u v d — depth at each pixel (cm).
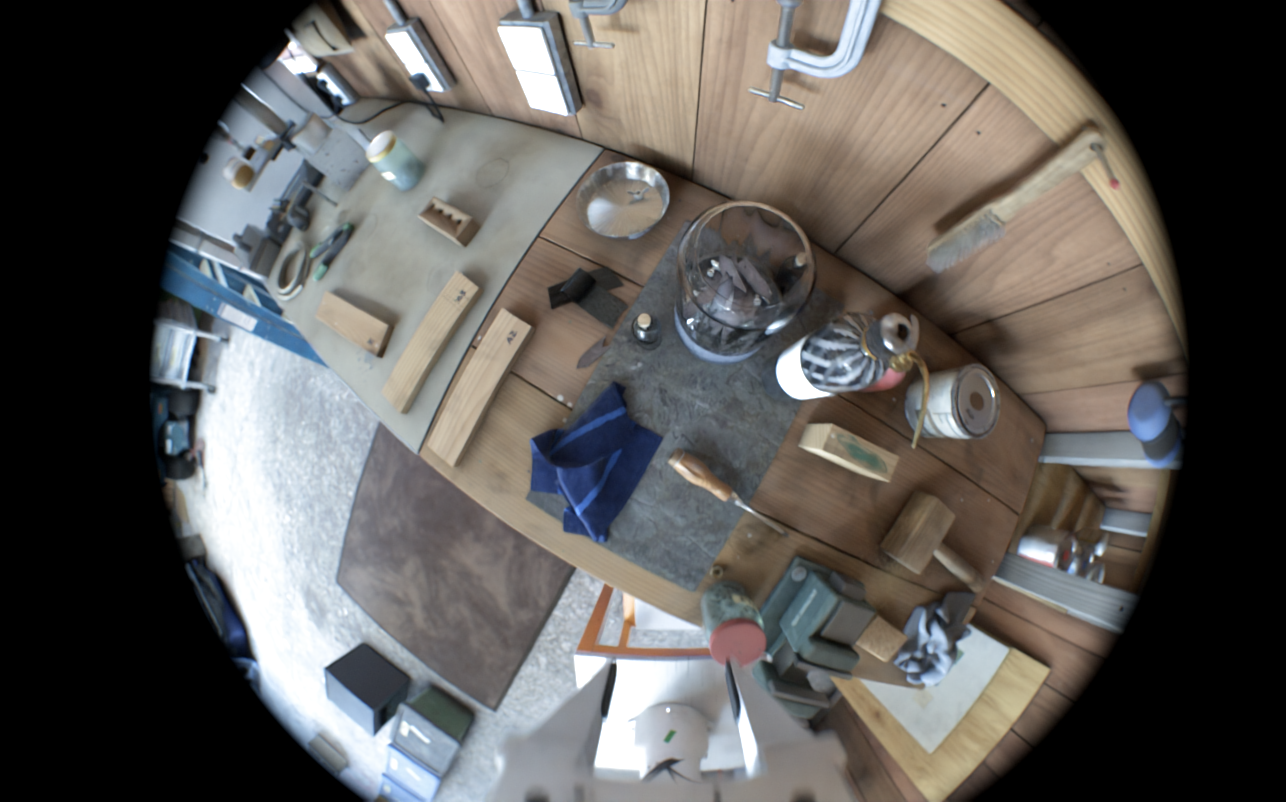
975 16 10.3
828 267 53.6
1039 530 48.2
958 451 49.8
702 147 46.6
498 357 50.2
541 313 52.9
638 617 110.1
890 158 30.8
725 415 50.7
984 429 38.1
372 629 128.9
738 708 9.5
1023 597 70.2
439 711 110.4
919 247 40.5
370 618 129.9
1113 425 32.7
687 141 46.8
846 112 28.7
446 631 130.2
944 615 42.6
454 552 135.8
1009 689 50.3
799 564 46.5
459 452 48.6
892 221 39.7
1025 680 47.4
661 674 53.8
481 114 59.6
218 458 139.3
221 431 142.1
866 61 21.6
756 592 47.7
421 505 138.3
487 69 43.8
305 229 56.4
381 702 95.7
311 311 53.9
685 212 54.8
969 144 22.4
